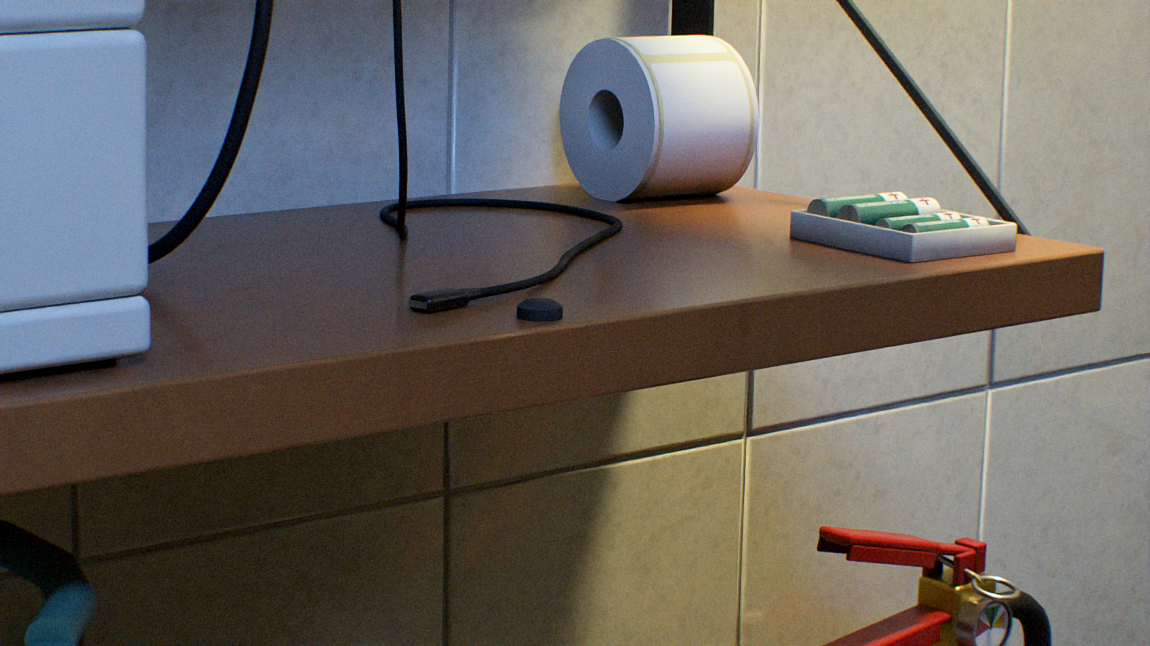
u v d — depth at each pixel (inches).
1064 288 38.45
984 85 53.29
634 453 48.05
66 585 29.25
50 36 26.79
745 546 50.64
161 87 39.44
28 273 27.03
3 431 26.25
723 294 33.95
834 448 51.97
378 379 29.60
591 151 43.51
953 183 53.13
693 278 35.21
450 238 38.48
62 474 26.84
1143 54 57.06
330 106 41.76
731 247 38.18
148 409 27.47
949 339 53.93
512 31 44.15
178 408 27.74
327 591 43.50
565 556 47.26
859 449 52.53
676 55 42.59
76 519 39.83
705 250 37.82
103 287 27.74
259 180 41.04
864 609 53.58
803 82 49.43
